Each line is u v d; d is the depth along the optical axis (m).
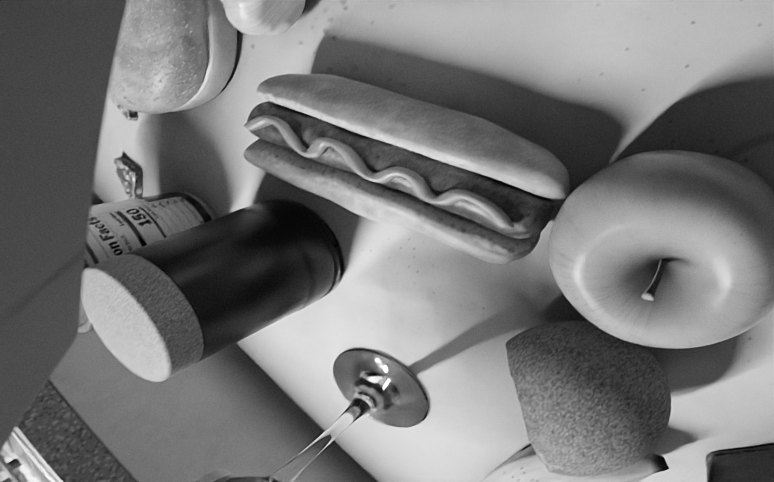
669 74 0.153
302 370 0.356
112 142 0.375
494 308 0.235
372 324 0.291
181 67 0.235
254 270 0.230
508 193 0.164
